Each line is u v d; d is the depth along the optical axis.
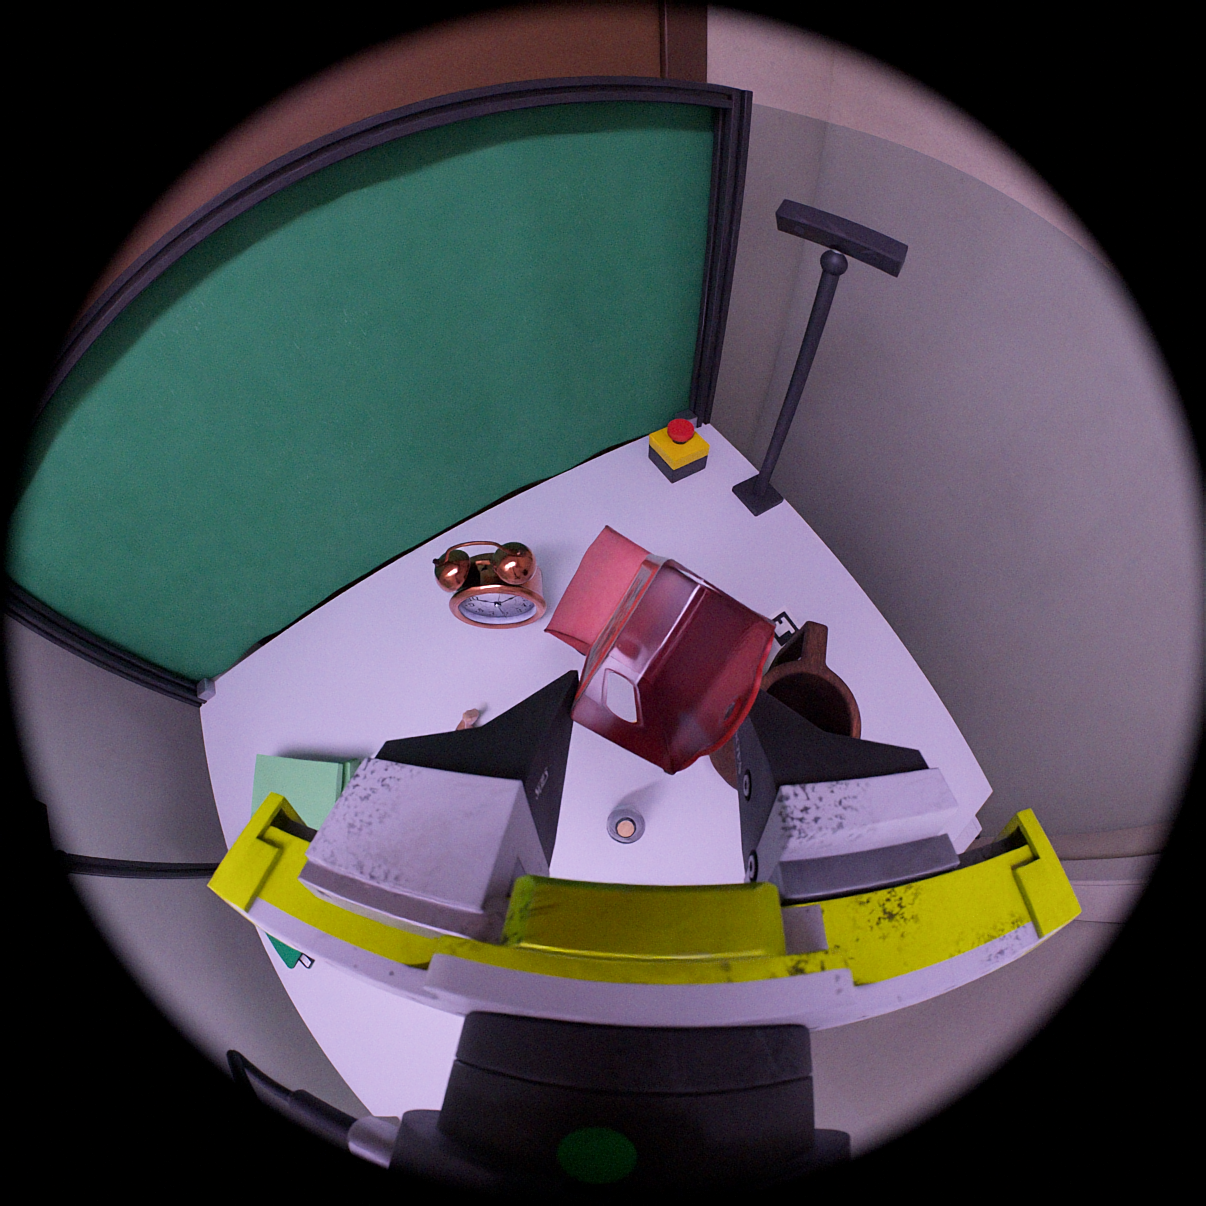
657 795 0.455
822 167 0.425
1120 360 0.198
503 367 0.452
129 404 0.190
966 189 0.249
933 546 0.750
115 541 0.263
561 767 0.110
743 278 0.634
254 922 0.054
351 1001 0.327
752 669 0.112
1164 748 0.249
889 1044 0.469
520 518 0.623
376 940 0.052
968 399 0.507
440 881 0.055
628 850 0.430
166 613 0.384
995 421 0.478
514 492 0.828
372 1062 0.280
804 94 0.277
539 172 0.259
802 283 0.675
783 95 0.282
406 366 0.381
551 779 0.099
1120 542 0.320
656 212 0.346
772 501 0.603
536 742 0.091
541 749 0.091
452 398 0.451
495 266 0.335
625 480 0.644
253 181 0.117
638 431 0.672
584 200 0.308
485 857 0.060
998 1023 0.287
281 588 0.509
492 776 0.080
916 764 0.072
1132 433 0.233
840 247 0.253
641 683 0.194
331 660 0.540
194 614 0.427
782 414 0.463
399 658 0.538
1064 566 0.451
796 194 0.482
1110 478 0.304
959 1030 0.357
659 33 0.169
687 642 0.188
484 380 0.456
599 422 0.617
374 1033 0.307
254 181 0.118
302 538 0.473
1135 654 0.325
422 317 0.345
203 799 0.499
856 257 0.253
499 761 0.083
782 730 0.092
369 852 0.059
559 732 0.109
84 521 0.211
